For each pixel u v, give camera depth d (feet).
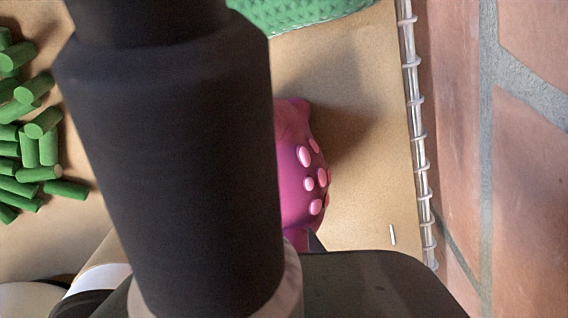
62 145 0.821
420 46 0.896
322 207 0.734
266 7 0.680
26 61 0.692
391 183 0.915
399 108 0.819
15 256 0.966
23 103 0.685
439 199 1.059
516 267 0.677
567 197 0.477
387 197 0.935
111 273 0.651
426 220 1.015
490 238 0.781
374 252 0.169
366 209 0.950
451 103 0.786
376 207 0.949
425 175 0.943
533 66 0.483
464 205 0.862
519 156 0.570
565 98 0.447
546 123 0.488
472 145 0.731
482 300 0.921
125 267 0.668
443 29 0.732
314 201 0.690
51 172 0.815
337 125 0.831
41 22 0.697
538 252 0.585
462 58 0.678
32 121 0.711
